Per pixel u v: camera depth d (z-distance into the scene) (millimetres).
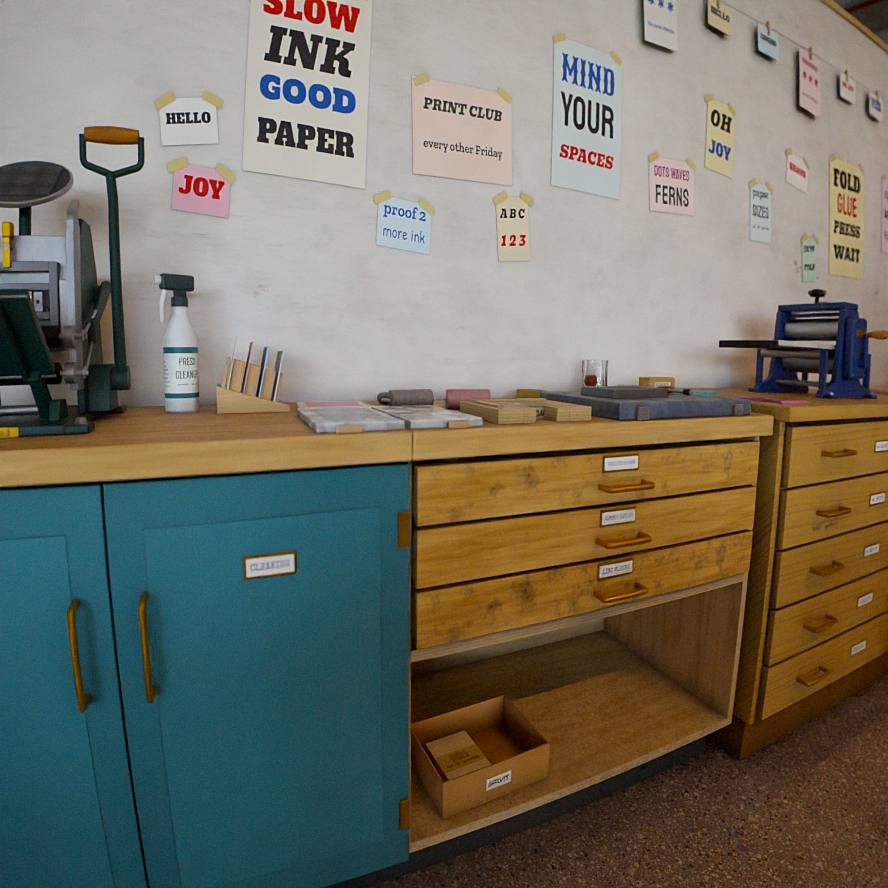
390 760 896
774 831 1076
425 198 1384
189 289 1052
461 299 1454
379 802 894
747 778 1241
